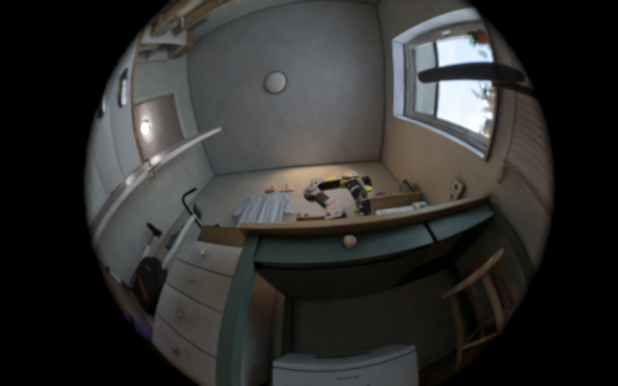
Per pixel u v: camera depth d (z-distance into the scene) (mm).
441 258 656
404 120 1256
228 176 2113
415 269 658
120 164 146
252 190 1690
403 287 639
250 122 1722
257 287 517
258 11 763
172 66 728
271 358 331
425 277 599
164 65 576
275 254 357
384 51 1166
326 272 351
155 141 1597
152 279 299
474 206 384
